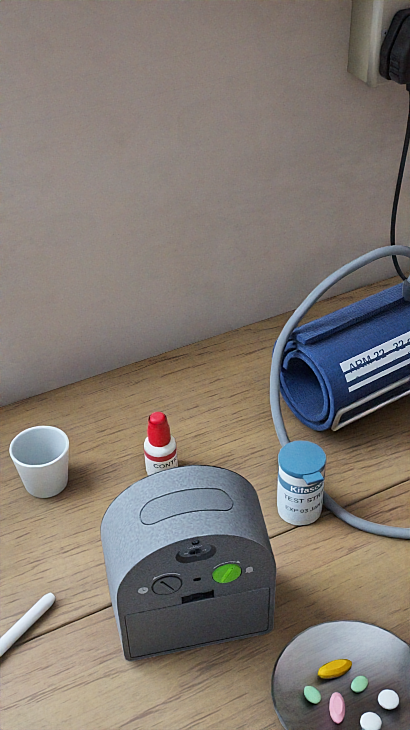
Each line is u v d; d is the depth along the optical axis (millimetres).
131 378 761
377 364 667
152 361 777
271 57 705
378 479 663
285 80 723
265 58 703
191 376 760
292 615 576
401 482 662
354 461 678
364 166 812
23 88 630
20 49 613
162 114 690
